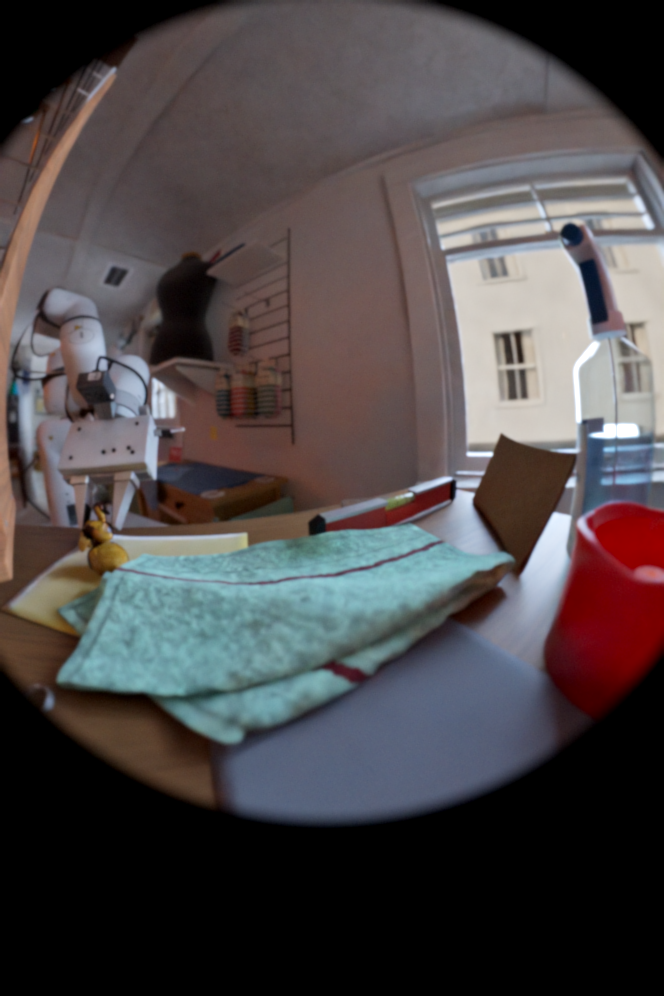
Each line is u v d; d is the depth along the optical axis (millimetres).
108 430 276
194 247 1417
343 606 119
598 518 86
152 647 87
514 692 59
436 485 313
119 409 295
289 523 308
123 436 278
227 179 918
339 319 973
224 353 1368
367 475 912
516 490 208
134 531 248
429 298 768
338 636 99
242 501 896
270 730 59
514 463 236
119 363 326
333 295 987
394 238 840
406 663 95
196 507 846
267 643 98
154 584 135
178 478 1013
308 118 641
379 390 889
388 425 871
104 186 710
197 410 1526
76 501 210
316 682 78
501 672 73
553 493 147
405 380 838
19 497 1983
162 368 1160
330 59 396
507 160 570
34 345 2282
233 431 1288
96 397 252
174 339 1166
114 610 103
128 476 252
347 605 120
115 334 2673
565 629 63
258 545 220
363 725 61
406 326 832
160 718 53
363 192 900
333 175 957
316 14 241
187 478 1026
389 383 869
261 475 1107
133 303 2004
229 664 85
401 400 846
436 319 760
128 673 64
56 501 393
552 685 53
